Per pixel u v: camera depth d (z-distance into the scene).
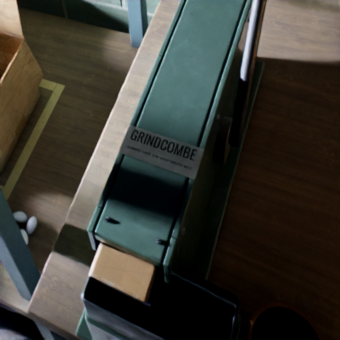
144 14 1.369
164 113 0.694
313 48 0.965
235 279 0.756
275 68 0.954
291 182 0.825
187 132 0.671
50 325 0.775
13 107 1.233
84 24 1.536
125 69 1.409
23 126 1.345
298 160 0.844
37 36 1.542
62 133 1.324
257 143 0.873
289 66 0.951
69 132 1.322
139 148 0.669
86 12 1.558
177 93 0.709
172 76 0.727
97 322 0.661
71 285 0.792
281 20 1.016
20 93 1.252
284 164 0.844
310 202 0.802
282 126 0.884
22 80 1.257
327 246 0.762
